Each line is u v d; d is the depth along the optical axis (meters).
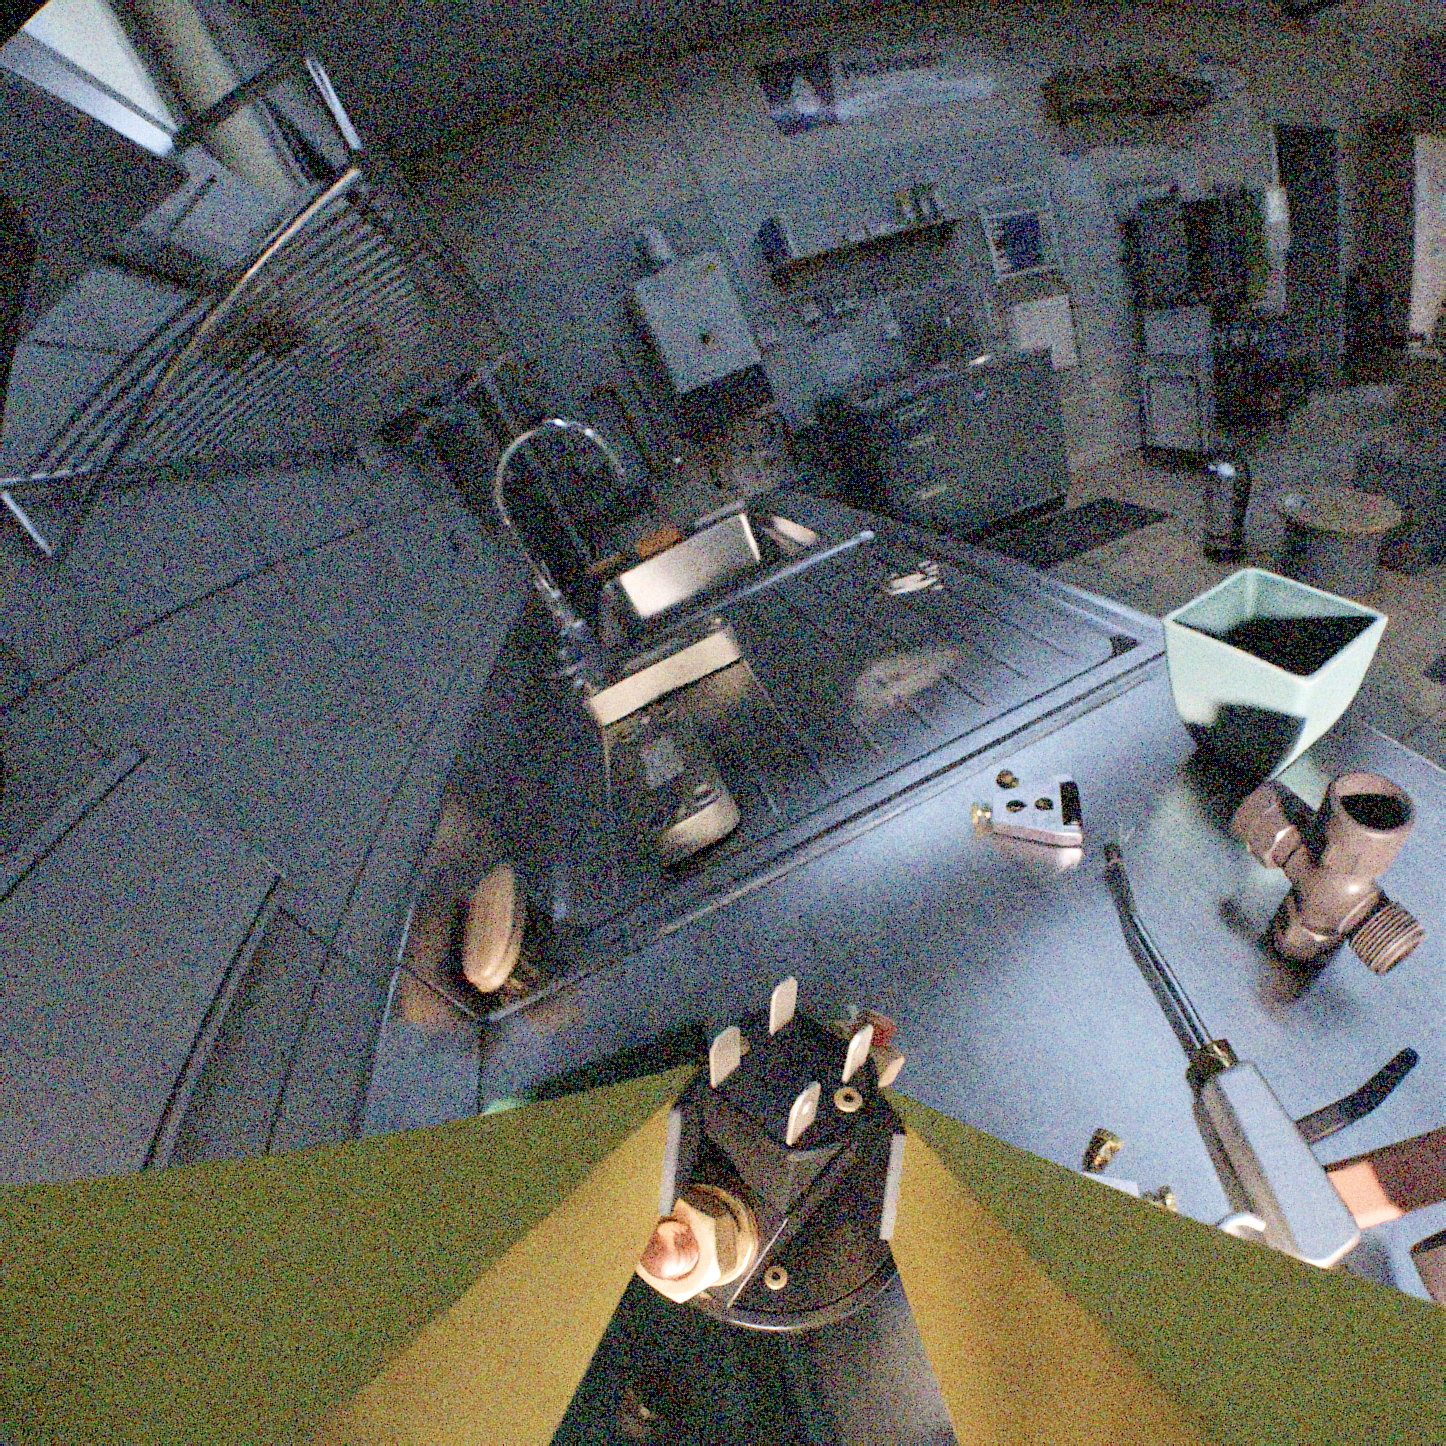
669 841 0.397
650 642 0.780
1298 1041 0.181
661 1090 0.080
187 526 0.254
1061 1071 0.217
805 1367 0.158
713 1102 0.088
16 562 0.137
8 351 0.057
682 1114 0.076
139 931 0.144
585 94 1.428
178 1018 0.147
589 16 1.074
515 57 1.142
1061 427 2.432
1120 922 0.252
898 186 1.961
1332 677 0.201
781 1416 0.155
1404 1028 0.162
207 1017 0.159
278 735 0.295
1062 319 2.441
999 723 0.384
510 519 0.842
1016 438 2.419
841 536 0.803
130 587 0.203
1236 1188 0.158
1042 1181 0.050
